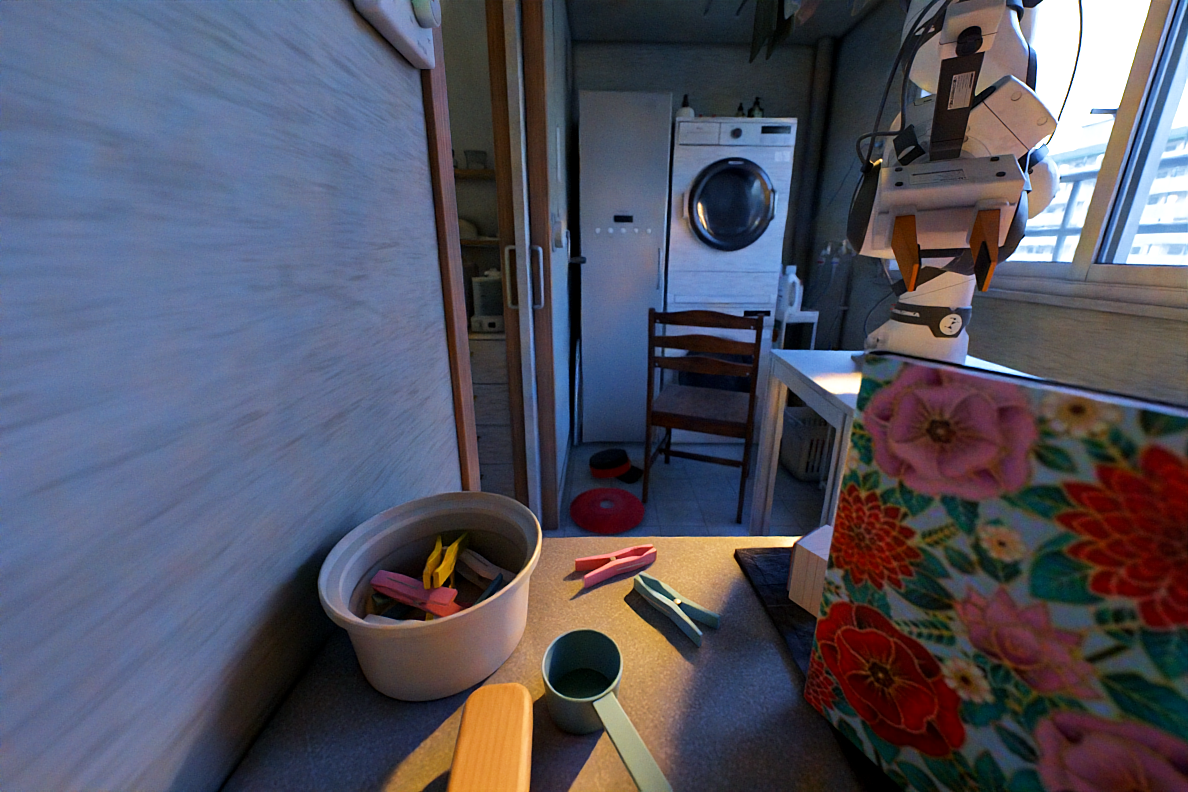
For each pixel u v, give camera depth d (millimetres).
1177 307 1037
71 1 161
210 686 220
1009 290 1476
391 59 403
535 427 1637
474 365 1759
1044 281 1372
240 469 237
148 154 189
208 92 217
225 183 227
